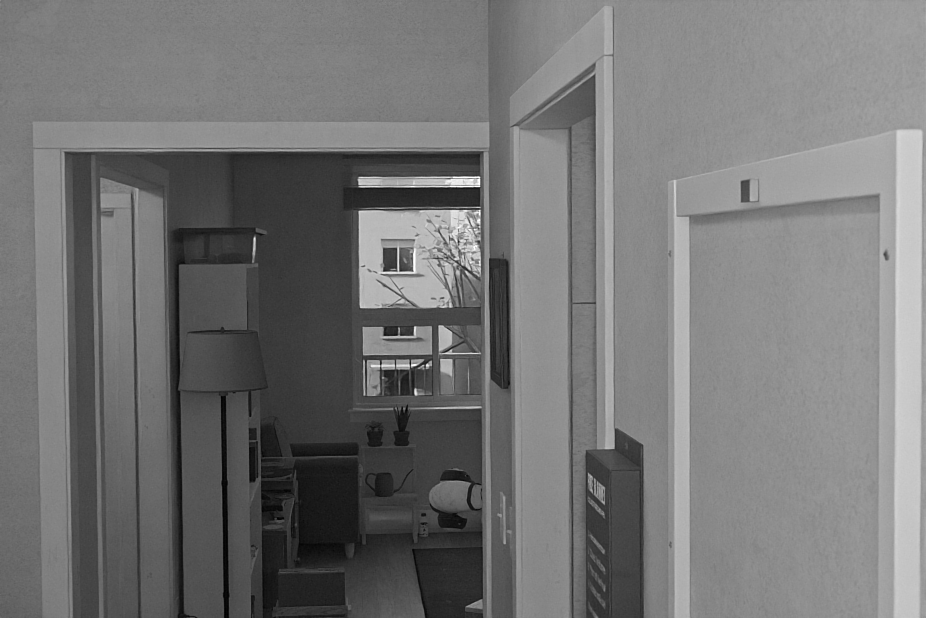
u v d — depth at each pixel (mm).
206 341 5469
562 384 2986
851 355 1020
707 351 1430
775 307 1200
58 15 3511
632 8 1785
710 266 1414
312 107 3574
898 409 893
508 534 3259
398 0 3582
